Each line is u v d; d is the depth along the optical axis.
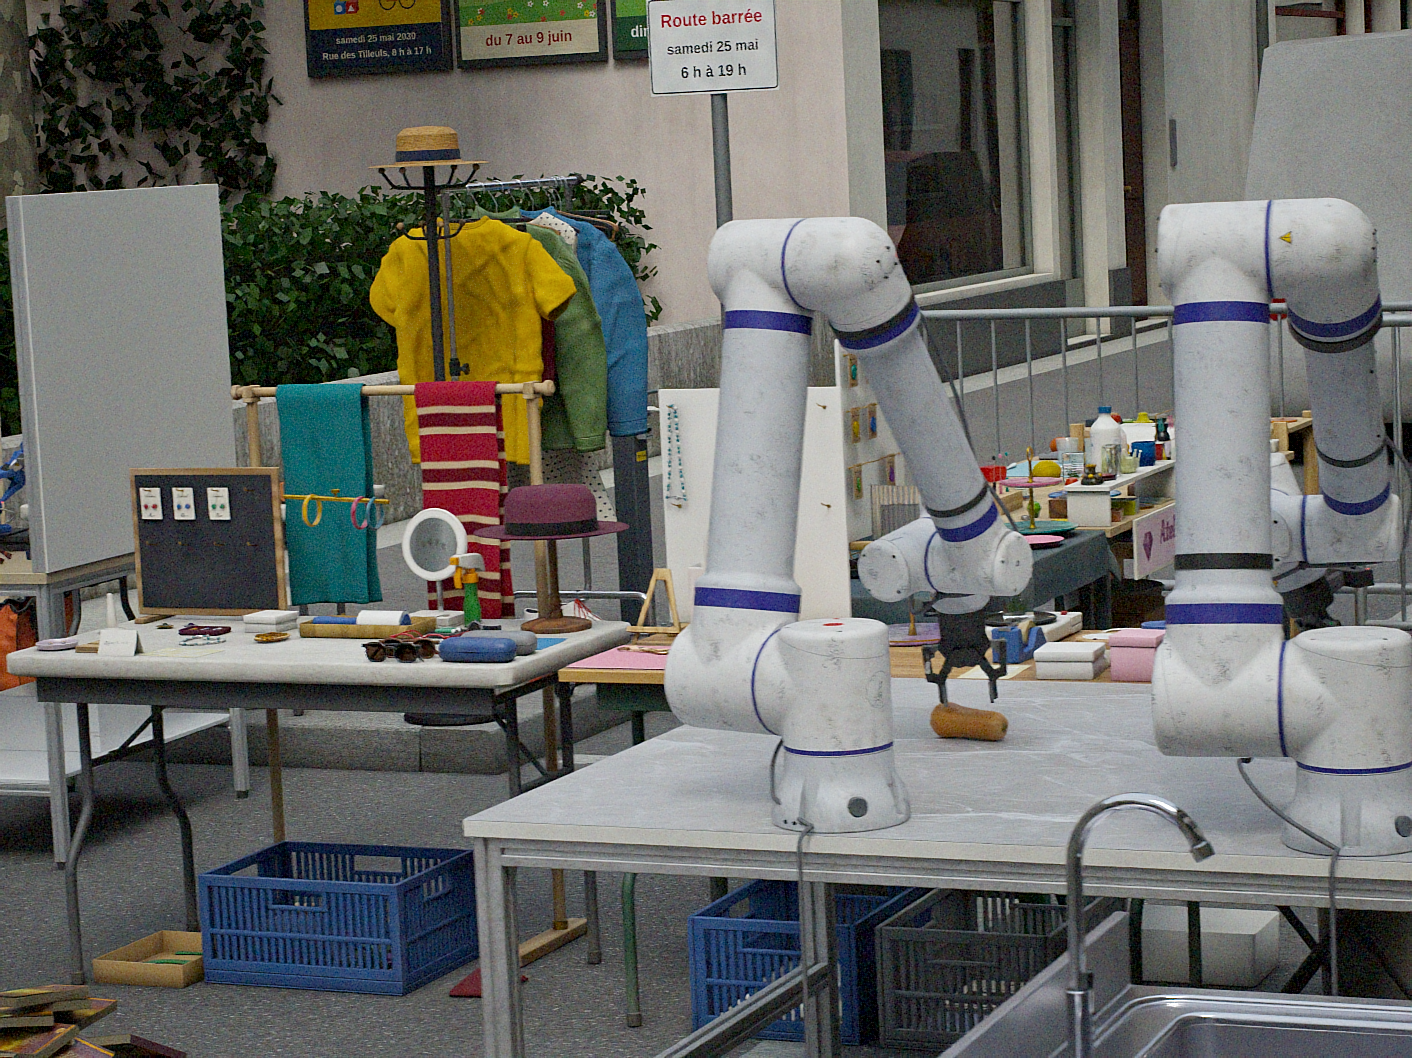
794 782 4.827
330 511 7.471
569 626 7.029
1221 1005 3.582
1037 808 4.893
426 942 7.074
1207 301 4.566
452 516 7.209
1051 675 6.152
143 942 7.385
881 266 4.849
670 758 5.424
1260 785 4.982
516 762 6.822
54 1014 6.510
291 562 7.523
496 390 7.274
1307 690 4.492
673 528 6.951
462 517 7.341
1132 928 6.230
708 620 4.916
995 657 6.367
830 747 4.791
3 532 8.795
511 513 7.018
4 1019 6.311
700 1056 5.687
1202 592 4.543
